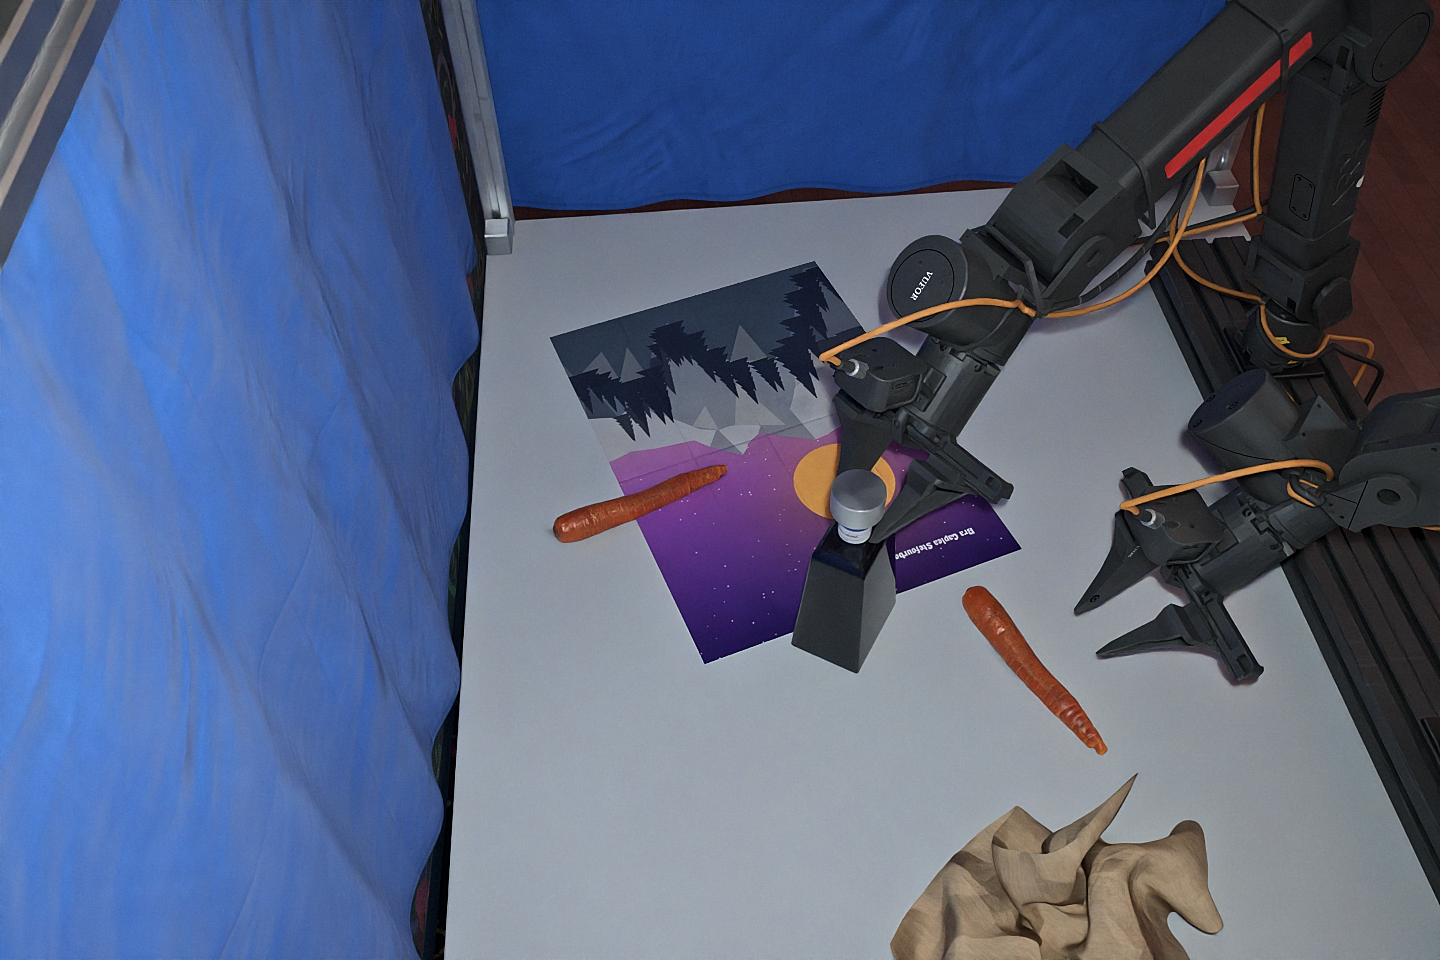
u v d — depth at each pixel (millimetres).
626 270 1324
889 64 1281
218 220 565
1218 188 1355
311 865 601
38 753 376
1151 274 897
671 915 875
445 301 1165
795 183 1405
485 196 1320
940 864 895
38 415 379
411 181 1050
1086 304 1276
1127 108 823
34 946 373
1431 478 737
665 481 1107
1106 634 1018
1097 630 1021
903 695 985
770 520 1101
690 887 888
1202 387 1184
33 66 326
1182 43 1289
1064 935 833
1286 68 808
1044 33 1275
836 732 965
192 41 530
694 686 994
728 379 1215
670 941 863
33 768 374
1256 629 1019
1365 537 1036
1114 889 805
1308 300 1053
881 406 816
